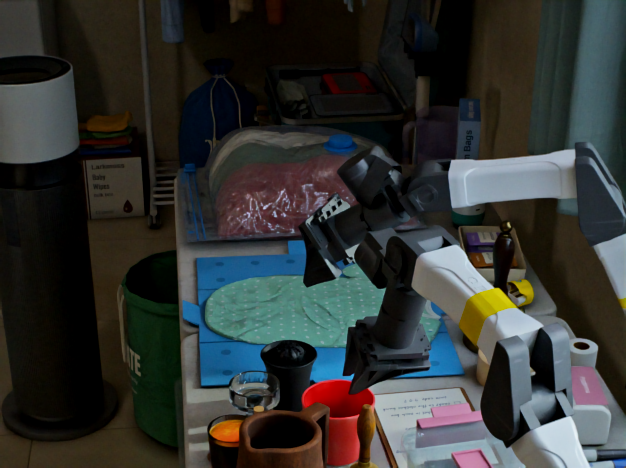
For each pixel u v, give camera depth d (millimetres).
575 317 2616
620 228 1658
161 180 4394
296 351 1820
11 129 2691
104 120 4329
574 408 1738
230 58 4469
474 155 2470
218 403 1880
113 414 3175
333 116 3490
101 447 3058
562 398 1365
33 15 3808
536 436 1335
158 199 4487
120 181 4268
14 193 2771
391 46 3906
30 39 3846
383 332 1581
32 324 2951
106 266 3984
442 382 1936
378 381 1639
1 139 2708
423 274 1451
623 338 2335
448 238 1484
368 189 1717
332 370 1955
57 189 2797
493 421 1372
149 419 3024
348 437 1696
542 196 1680
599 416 1743
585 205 1652
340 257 1897
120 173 4253
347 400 1769
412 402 1875
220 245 2395
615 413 1855
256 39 4443
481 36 3288
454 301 1420
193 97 4185
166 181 4393
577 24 1997
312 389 1745
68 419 3124
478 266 2250
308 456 1480
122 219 4324
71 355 3022
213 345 2027
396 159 3495
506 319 1364
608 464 1709
